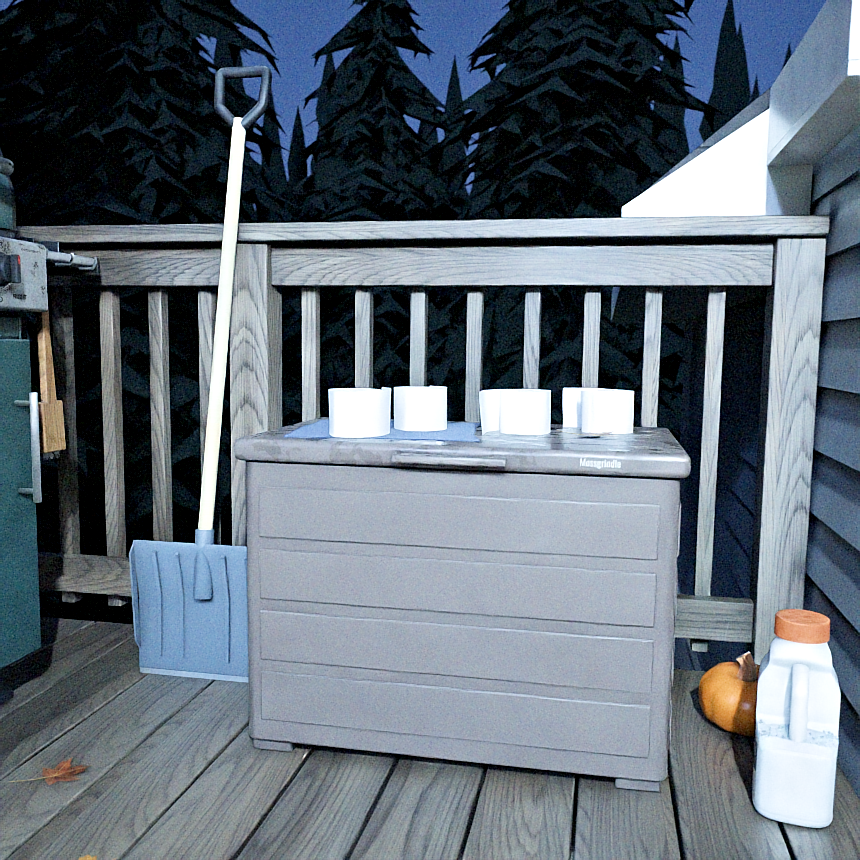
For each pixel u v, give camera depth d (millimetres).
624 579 1308
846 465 1504
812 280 1651
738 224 1648
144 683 1751
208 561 1742
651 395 1794
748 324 2531
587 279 1758
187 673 1787
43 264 1558
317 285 1872
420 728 1398
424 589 1372
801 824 1253
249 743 1495
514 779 1383
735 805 1314
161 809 1281
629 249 1735
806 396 1675
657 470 1272
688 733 1557
